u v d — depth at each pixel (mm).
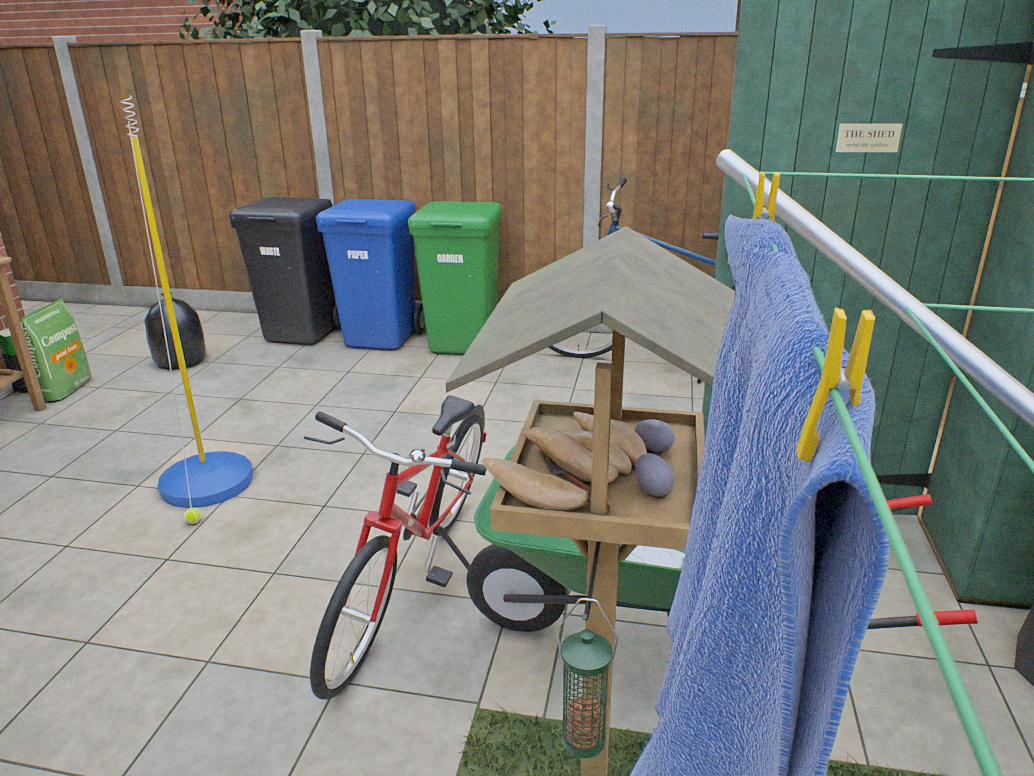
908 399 2879
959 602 2645
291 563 2893
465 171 4788
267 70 4758
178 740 2166
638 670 2387
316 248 4744
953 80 2409
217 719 2233
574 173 4657
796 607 347
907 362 2817
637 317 1042
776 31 2389
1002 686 2301
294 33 5255
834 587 364
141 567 2880
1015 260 2396
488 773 2062
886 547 312
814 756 365
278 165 5006
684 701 505
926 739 2134
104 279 5649
